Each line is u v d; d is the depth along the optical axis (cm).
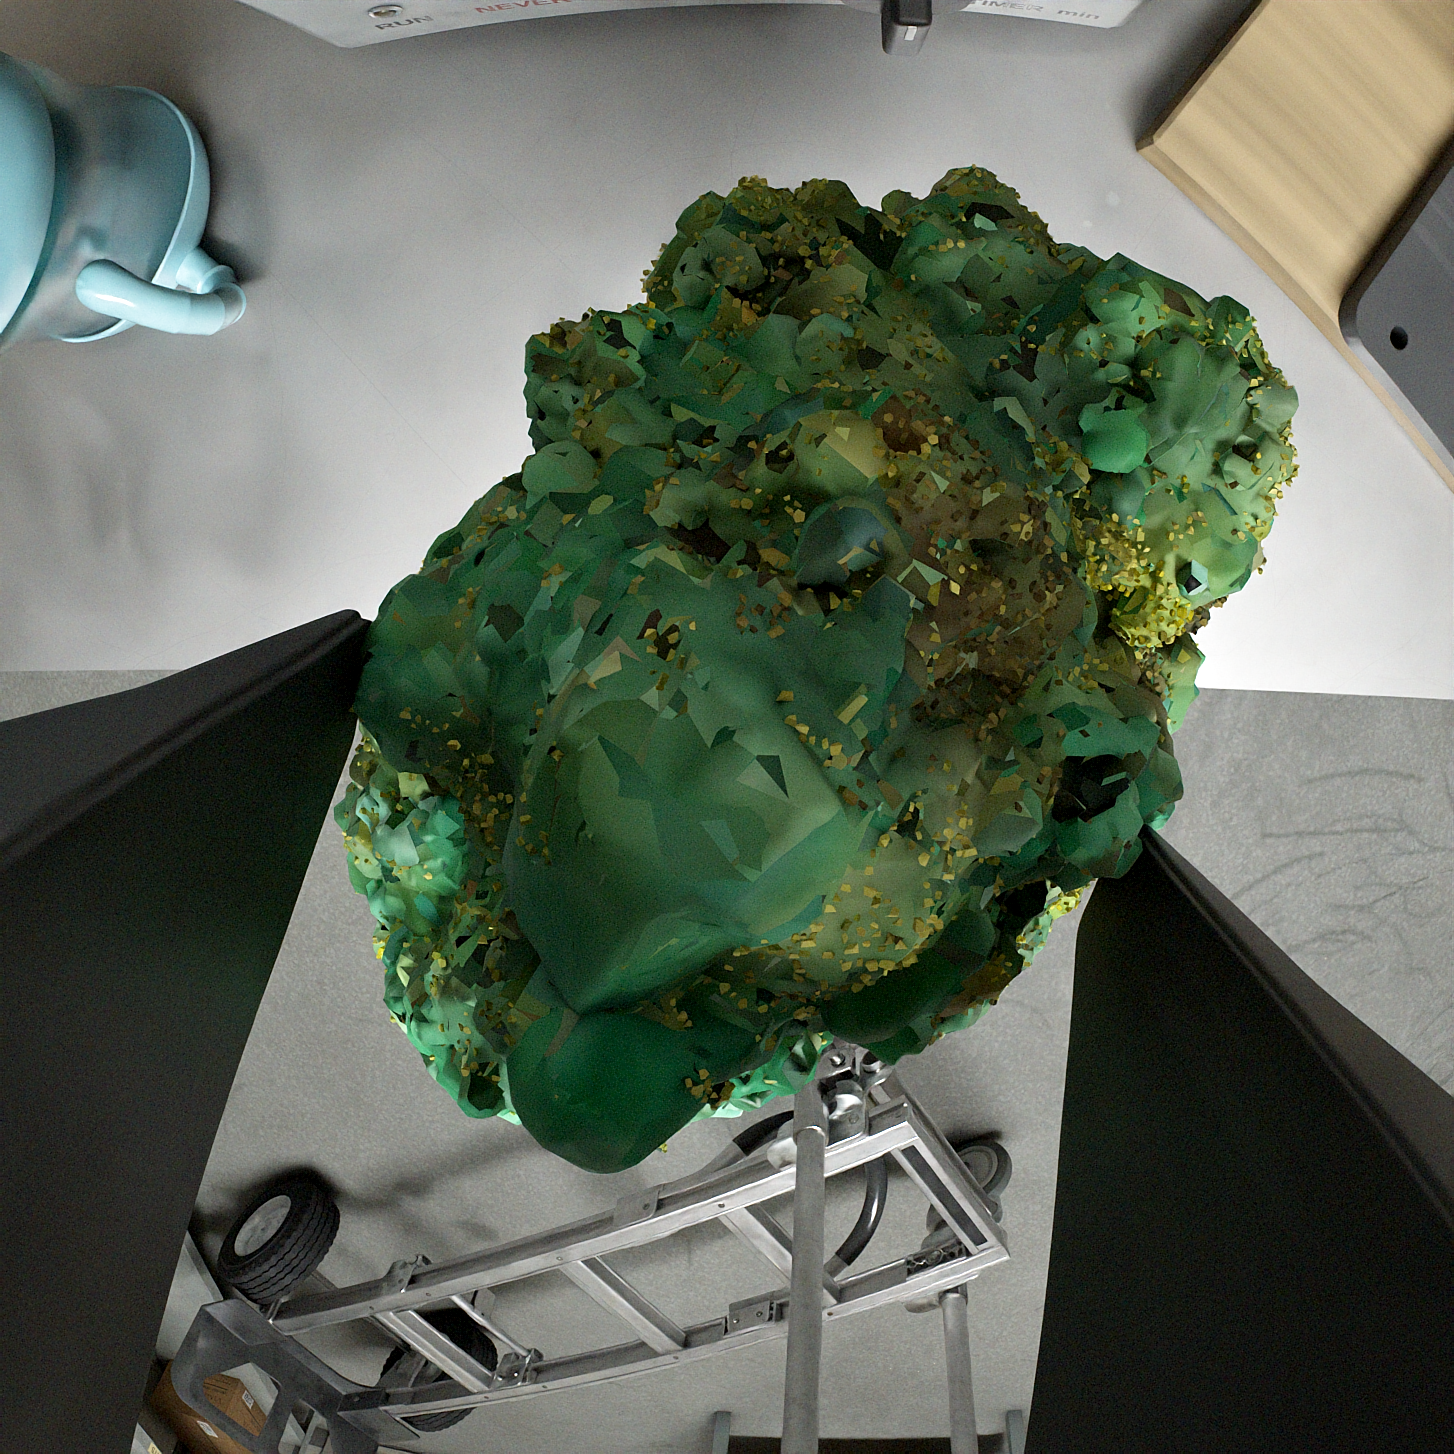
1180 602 8.6
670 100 22.5
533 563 7.4
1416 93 18.2
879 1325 164.7
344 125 23.1
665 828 5.8
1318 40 18.2
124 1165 5.4
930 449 6.7
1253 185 20.2
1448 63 17.6
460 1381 141.2
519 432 26.2
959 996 8.5
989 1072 139.2
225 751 6.0
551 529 7.5
